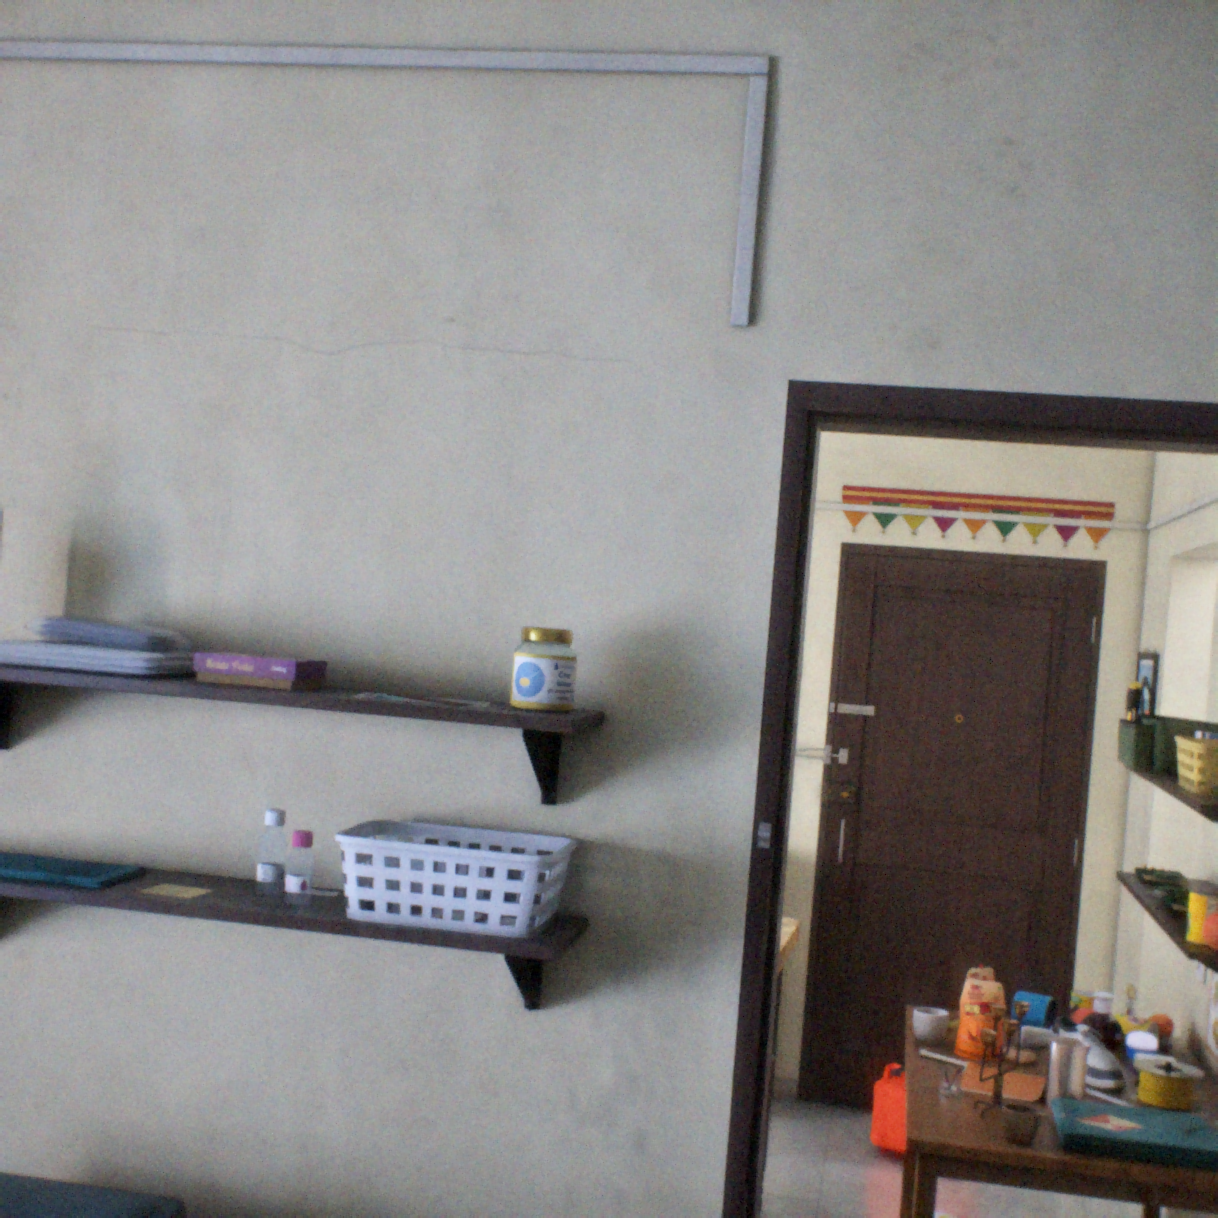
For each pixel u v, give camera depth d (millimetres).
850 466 6440
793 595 2348
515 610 2407
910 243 2317
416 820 2429
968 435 2387
